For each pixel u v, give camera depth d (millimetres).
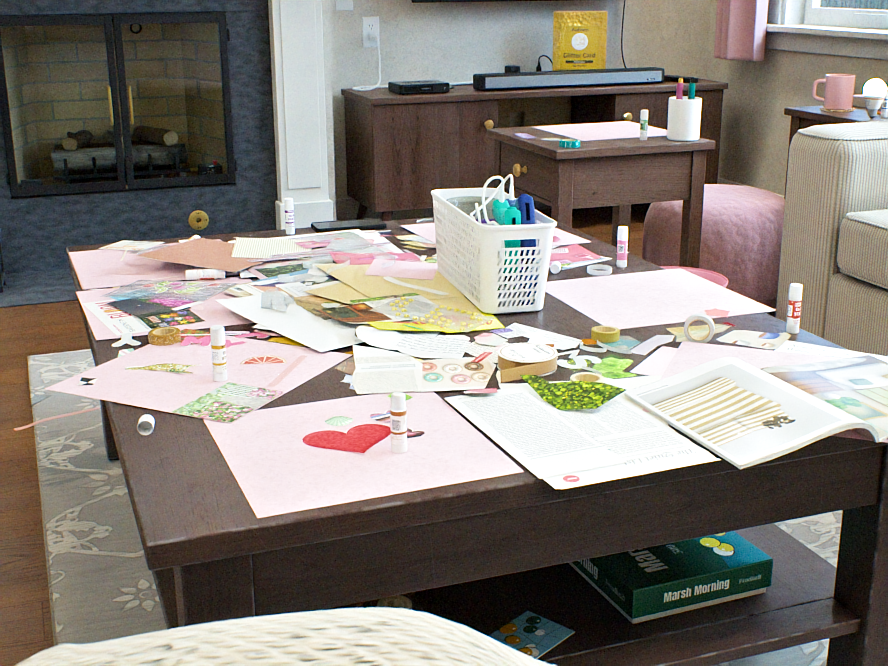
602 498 1385
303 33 4054
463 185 4426
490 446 1384
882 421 1430
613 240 3450
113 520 2189
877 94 3206
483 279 1892
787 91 4628
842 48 4278
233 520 1203
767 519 1484
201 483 1290
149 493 1266
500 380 1606
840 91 3392
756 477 1459
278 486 1280
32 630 1840
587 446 1377
